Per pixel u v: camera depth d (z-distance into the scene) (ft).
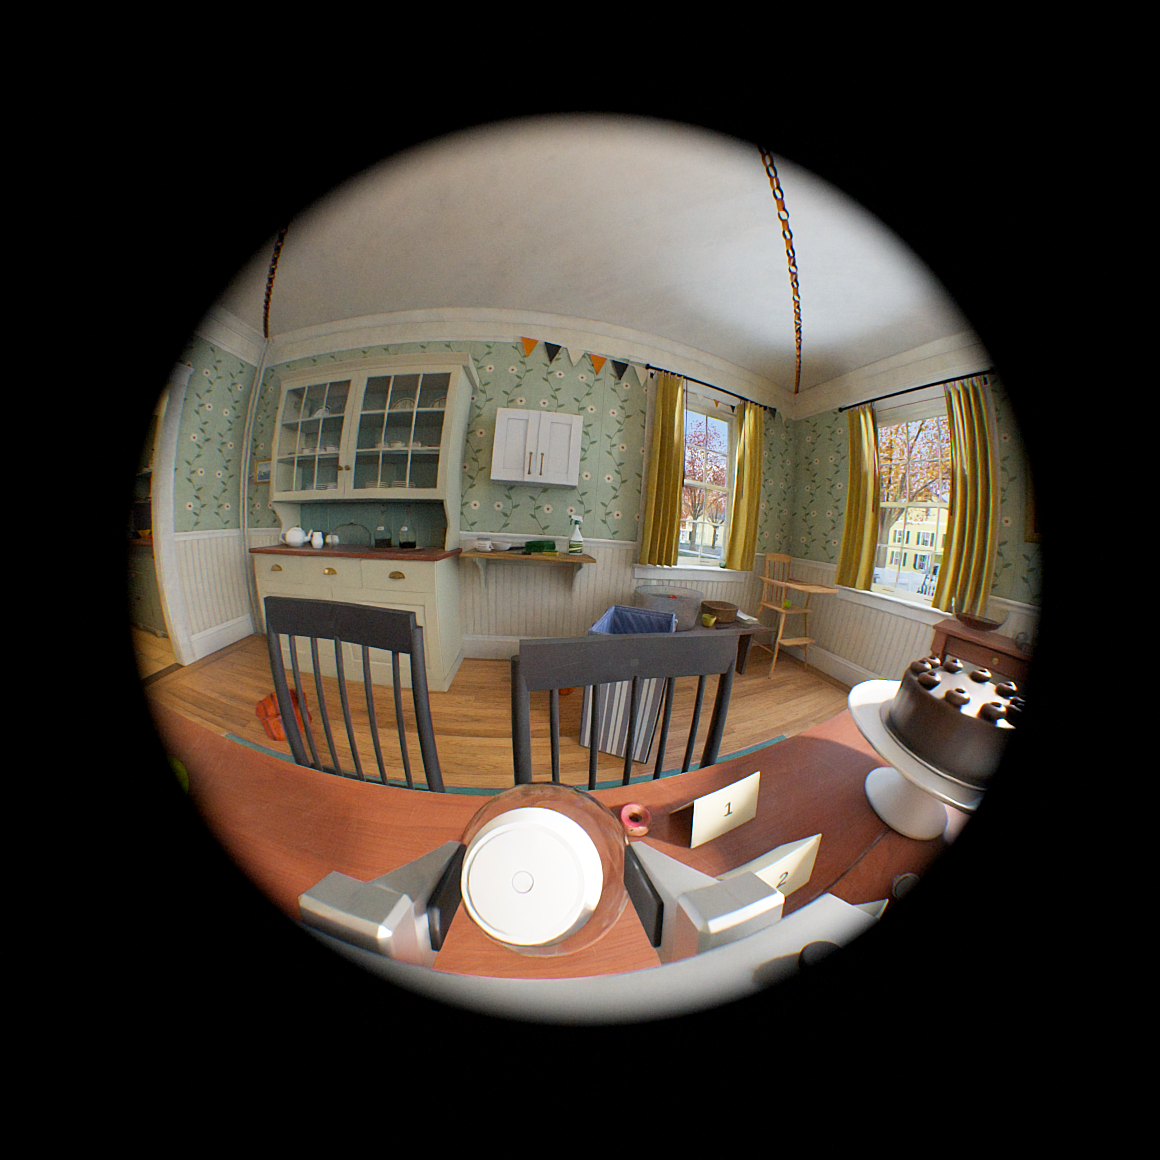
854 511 4.880
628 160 1.291
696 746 3.678
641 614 4.496
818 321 3.377
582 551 6.238
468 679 5.177
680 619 5.342
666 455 5.680
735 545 6.638
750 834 0.568
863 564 4.668
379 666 4.237
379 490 4.158
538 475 5.138
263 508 4.346
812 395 5.928
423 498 4.369
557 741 1.197
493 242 2.769
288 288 2.179
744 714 4.421
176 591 2.232
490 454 5.467
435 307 4.273
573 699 4.934
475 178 1.468
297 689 1.161
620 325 5.190
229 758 0.414
